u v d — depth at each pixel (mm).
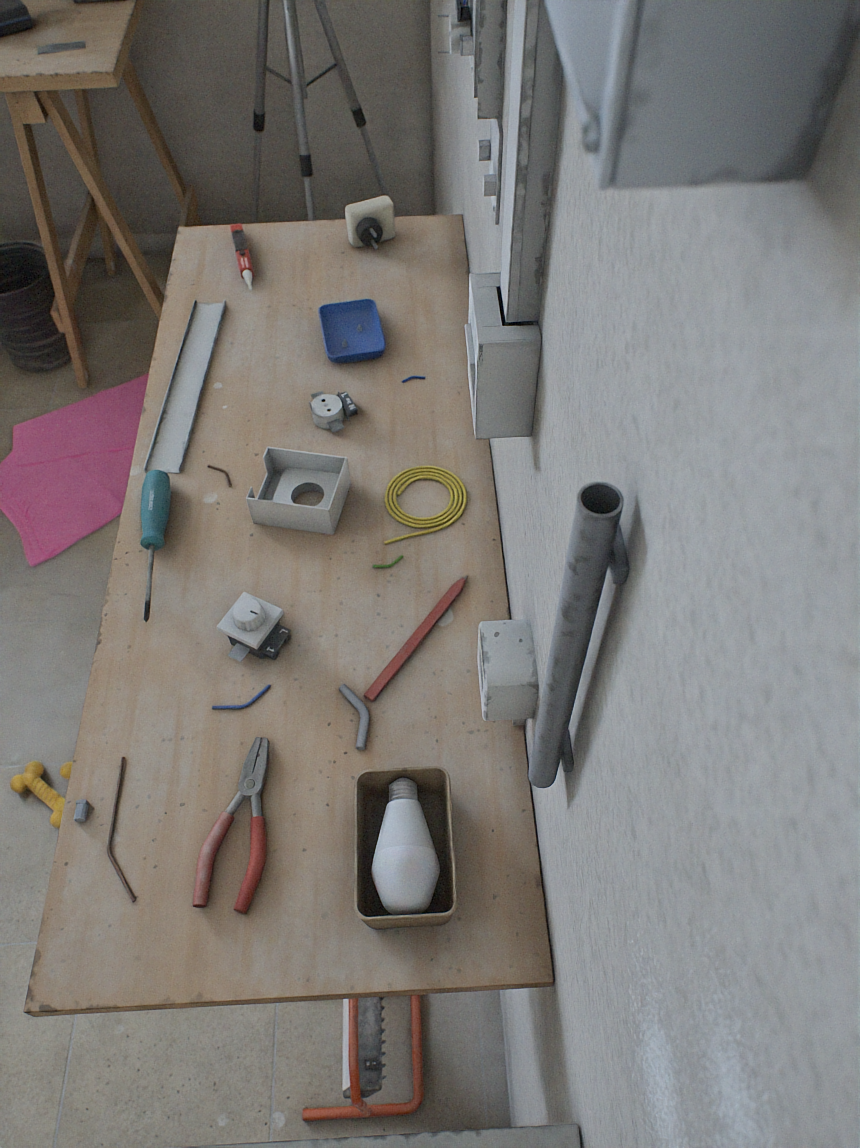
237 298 1244
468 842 792
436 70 1974
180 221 2310
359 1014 1271
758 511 240
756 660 247
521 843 790
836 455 194
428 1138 621
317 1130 1348
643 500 362
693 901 321
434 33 1977
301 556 980
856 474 186
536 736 557
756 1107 266
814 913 218
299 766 837
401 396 1123
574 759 570
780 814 236
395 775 787
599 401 437
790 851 231
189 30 2138
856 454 185
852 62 179
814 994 220
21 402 2284
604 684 461
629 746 411
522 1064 1084
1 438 2210
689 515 302
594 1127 567
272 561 977
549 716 521
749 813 259
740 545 255
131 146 2365
